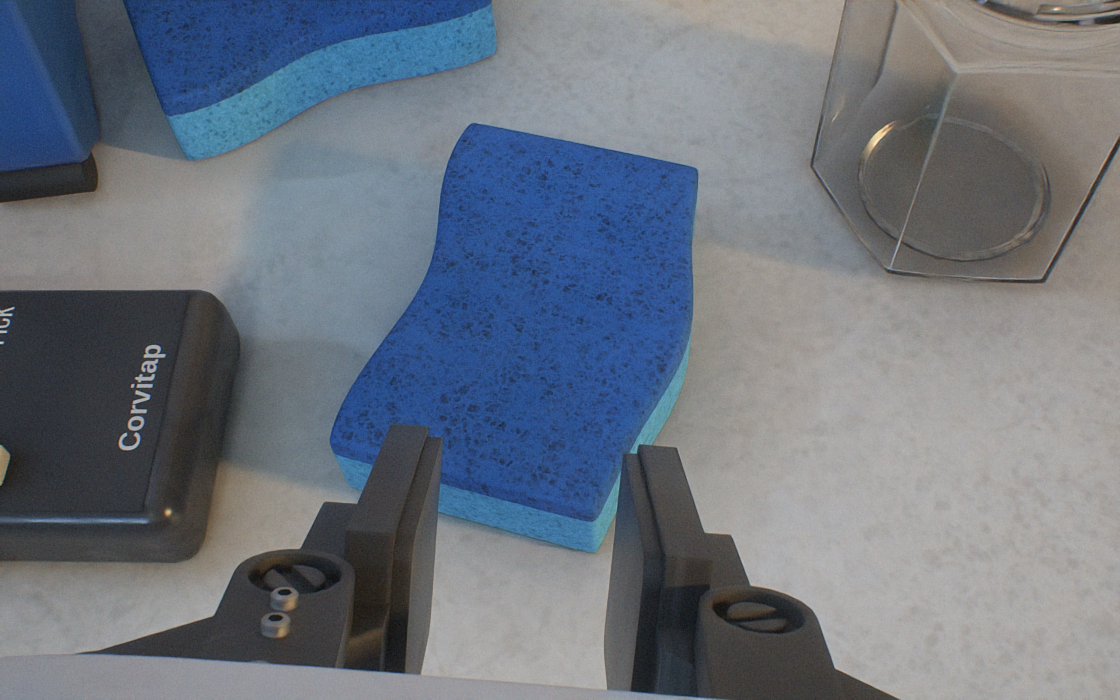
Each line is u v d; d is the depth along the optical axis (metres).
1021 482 0.283
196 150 0.344
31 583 0.284
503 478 0.261
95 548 0.272
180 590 0.281
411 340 0.281
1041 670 0.260
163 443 0.271
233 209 0.339
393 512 0.130
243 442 0.300
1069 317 0.305
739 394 0.299
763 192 0.331
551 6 0.374
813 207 0.328
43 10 0.313
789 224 0.325
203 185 0.344
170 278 0.328
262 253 0.331
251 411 0.305
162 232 0.336
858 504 0.282
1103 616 0.265
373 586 0.125
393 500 0.133
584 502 0.258
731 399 0.299
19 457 0.271
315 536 0.141
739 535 0.280
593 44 0.364
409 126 0.351
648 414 0.272
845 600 0.270
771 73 0.354
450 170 0.307
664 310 0.281
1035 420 0.291
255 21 0.339
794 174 0.334
